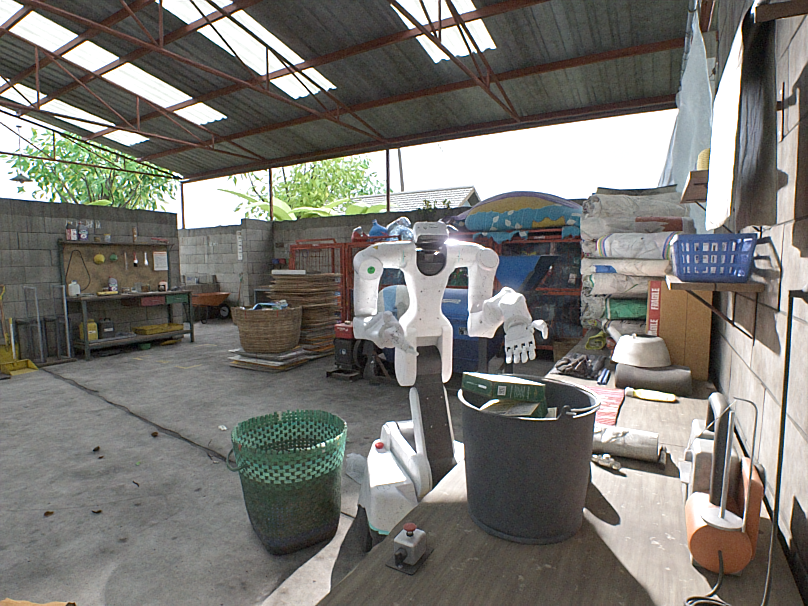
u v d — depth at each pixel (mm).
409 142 7208
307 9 4627
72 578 1633
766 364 1130
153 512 2114
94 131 8160
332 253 7993
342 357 4596
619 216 2654
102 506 2155
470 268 1799
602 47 4757
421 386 1743
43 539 1869
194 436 3079
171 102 6902
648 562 799
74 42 5293
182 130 7911
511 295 1346
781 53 1049
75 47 5362
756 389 1234
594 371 2193
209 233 9891
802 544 768
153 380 4573
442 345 1768
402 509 1570
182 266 10501
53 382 4477
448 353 1779
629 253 2241
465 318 3856
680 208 2514
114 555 1781
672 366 1969
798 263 906
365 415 3505
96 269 6032
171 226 7013
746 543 726
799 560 772
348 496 2281
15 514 2054
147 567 1715
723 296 1950
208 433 3136
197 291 9401
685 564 787
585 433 853
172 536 1925
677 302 2063
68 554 1775
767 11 638
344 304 6659
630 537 877
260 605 1529
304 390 4204
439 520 956
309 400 3897
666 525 912
